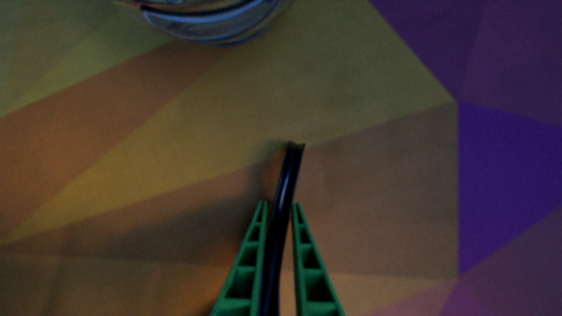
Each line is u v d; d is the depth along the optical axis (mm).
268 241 130
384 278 140
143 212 155
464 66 164
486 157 151
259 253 100
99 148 165
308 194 152
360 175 152
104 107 171
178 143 163
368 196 149
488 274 137
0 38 188
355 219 147
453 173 150
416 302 136
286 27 177
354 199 150
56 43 185
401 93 162
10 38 188
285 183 133
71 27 187
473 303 135
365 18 175
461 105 158
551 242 139
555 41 164
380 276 140
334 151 156
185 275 145
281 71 170
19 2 195
